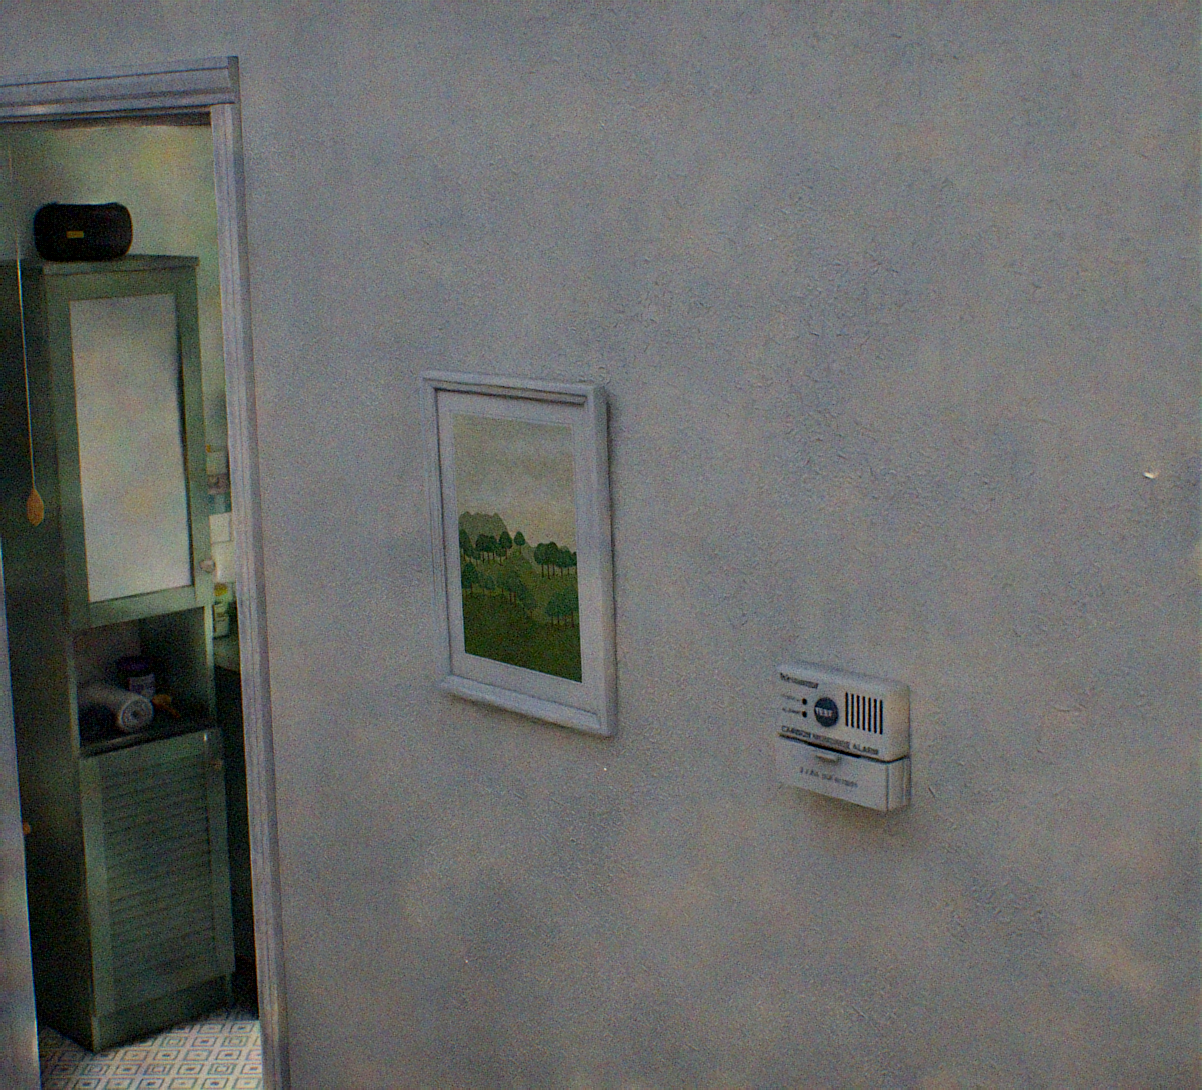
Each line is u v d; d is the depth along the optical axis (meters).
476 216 1.984
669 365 1.816
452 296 2.028
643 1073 1.974
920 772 1.665
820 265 1.671
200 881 4.698
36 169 4.579
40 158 4.582
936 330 1.593
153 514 4.507
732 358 1.758
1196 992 1.499
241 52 2.242
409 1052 2.264
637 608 1.890
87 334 4.346
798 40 1.656
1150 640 1.488
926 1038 1.700
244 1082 4.419
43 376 4.318
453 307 2.030
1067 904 1.575
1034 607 1.560
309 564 2.279
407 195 2.060
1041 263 1.513
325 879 2.342
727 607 1.803
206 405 4.954
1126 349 1.470
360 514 2.194
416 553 2.130
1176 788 1.488
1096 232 1.475
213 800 4.692
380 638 2.198
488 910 2.121
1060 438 1.522
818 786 1.707
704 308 1.775
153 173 4.782
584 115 1.853
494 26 1.927
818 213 1.665
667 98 1.773
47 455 4.352
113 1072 4.482
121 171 4.725
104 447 4.405
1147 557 1.480
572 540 1.927
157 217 4.803
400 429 2.121
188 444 4.539
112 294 4.367
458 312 2.025
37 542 4.440
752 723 1.800
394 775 2.213
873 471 1.659
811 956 1.785
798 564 1.734
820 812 1.754
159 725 4.630
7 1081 3.214
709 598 1.819
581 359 1.901
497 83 1.935
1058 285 1.505
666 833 1.903
